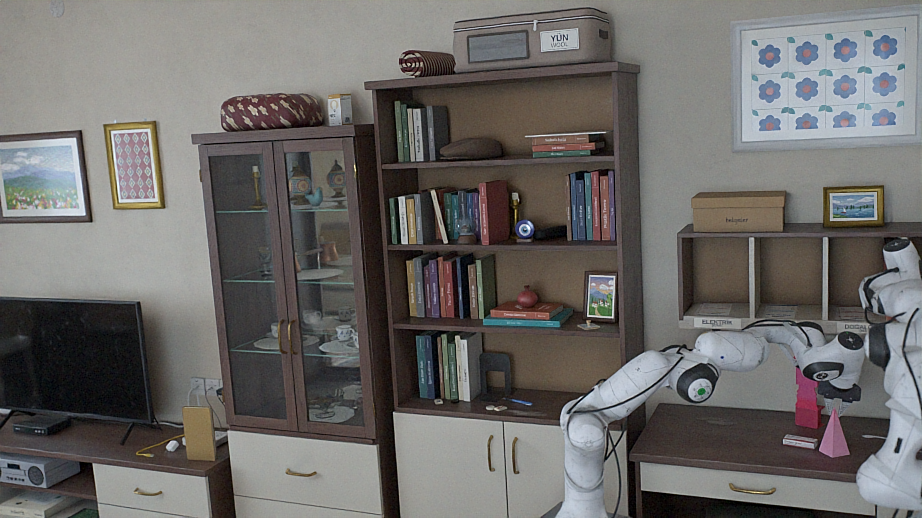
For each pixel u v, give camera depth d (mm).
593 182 3078
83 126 4205
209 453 3711
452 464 3331
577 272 3353
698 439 2931
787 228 2925
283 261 3421
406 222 3281
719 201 2915
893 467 1979
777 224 2865
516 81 3225
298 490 3570
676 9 3082
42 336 4158
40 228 4423
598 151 3129
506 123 3364
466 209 3319
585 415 2430
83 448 3953
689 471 2805
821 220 3014
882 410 3040
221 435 3909
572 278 3365
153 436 4057
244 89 3822
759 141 3038
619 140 2910
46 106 4274
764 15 2976
